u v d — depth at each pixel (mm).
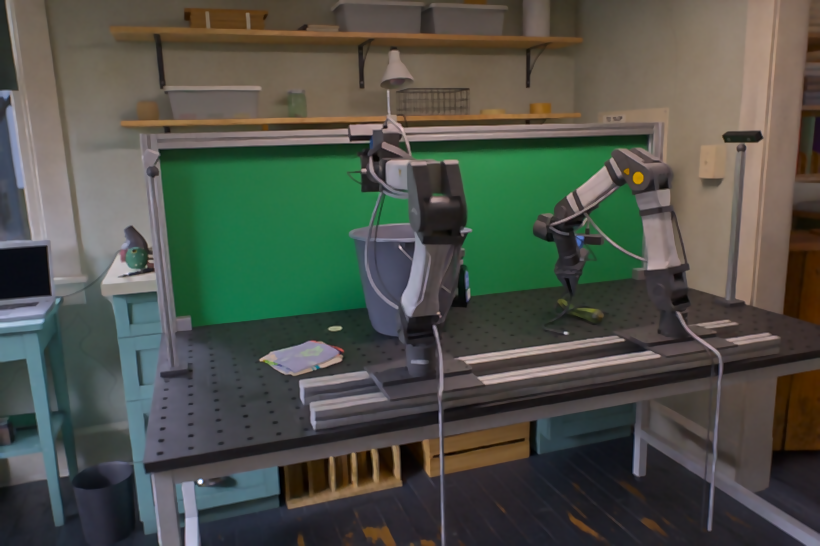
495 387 1307
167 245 1804
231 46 2606
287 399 1351
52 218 2494
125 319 2023
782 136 2144
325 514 2345
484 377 1331
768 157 2141
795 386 2625
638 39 2674
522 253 2209
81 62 2446
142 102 2412
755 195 2174
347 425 1221
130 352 2045
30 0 2342
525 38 2777
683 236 2535
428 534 2210
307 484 2462
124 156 2552
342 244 2003
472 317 1920
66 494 2529
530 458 2707
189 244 1859
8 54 2364
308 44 2698
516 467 2637
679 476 2534
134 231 2423
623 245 2334
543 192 2191
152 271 2124
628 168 1511
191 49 2561
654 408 2766
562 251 1753
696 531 2185
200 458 1128
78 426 2681
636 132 2218
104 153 2527
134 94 2524
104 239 2583
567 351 1497
